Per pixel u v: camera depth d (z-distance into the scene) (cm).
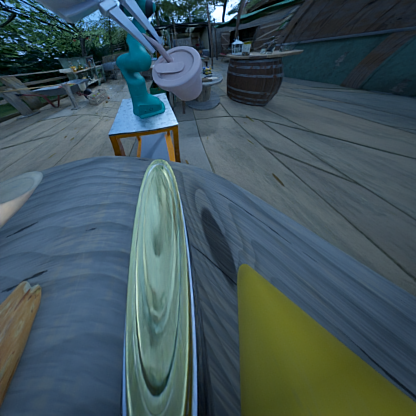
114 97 240.1
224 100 158.5
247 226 18.4
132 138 109.4
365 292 18.0
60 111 197.2
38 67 375.6
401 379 16.2
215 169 76.2
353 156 99.6
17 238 22.9
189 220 18.1
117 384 15.4
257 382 11.0
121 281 17.1
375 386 11.3
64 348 16.8
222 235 17.7
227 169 76.9
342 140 109.3
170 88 12.2
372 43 178.7
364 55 181.3
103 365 15.8
